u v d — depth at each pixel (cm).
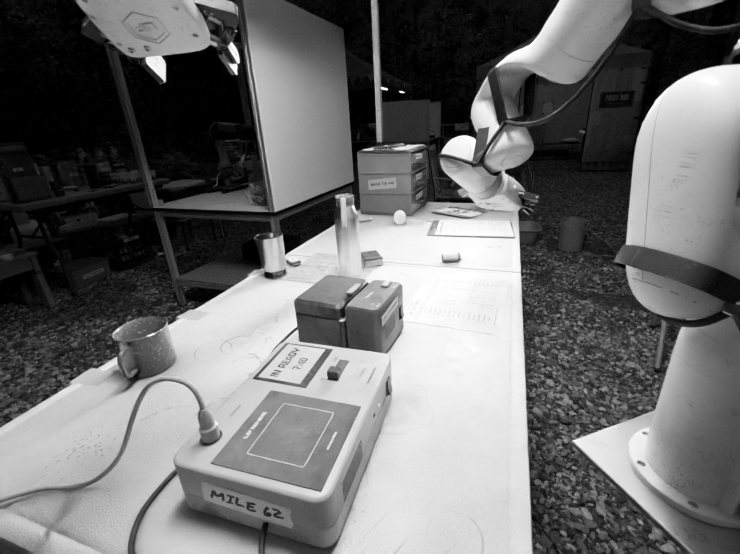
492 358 66.8
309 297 70.0
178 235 443.3
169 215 233.6
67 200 271.2
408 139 744.2
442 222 153.8
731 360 33.5
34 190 258.5
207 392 61.7
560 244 334.0
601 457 45.6
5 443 53.3
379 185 168.4
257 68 181.0
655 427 42.1
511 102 62.6
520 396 57.5
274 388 50.4
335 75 256.4
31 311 266.8
